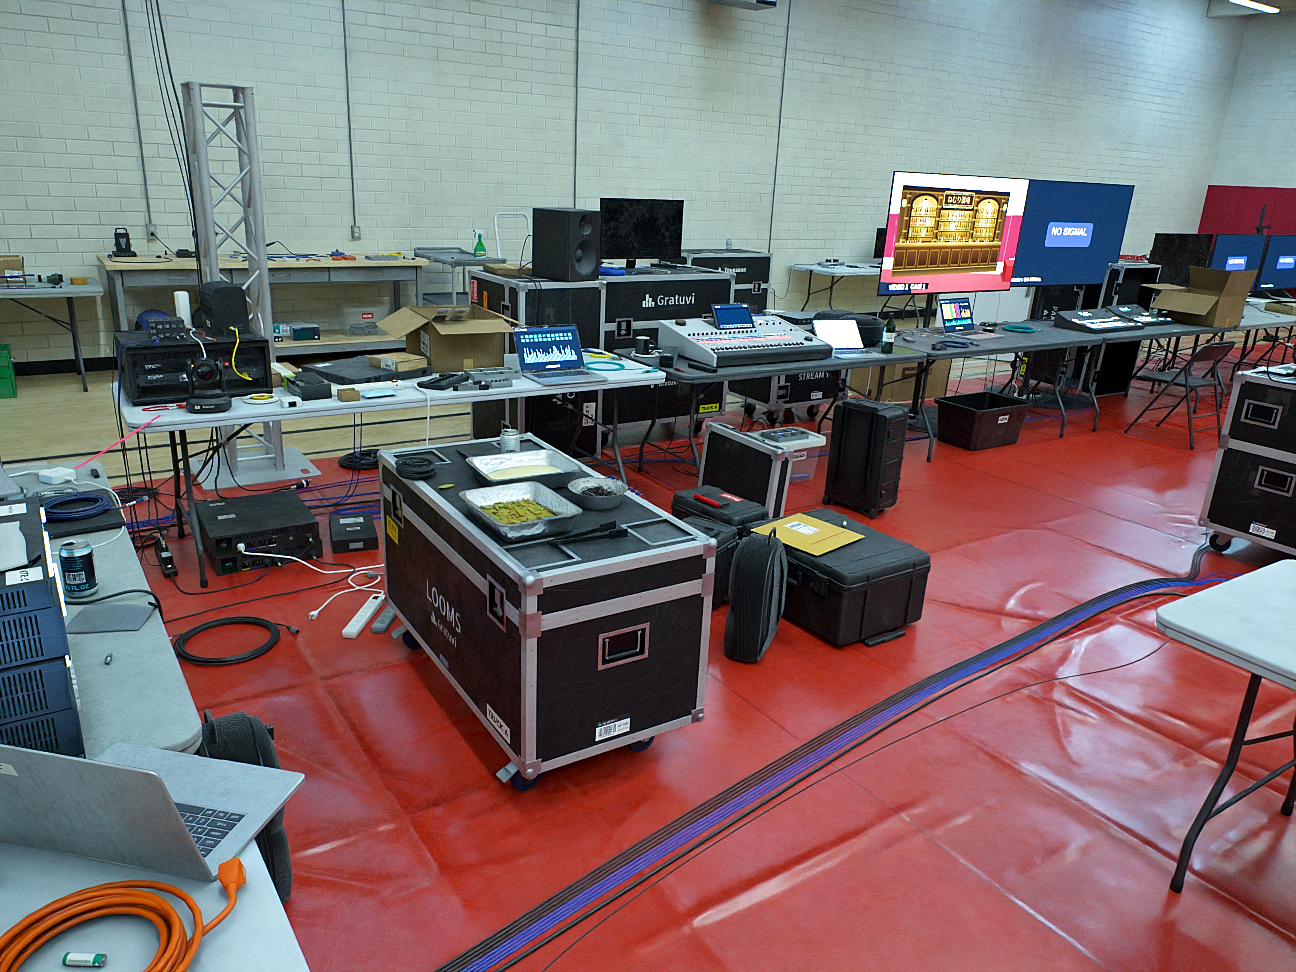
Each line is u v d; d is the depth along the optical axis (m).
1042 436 6.836
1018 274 7.507
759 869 2.429
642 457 5.549
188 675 3.192
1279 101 14.742
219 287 3.857
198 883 1.307
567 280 5.249
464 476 3.075
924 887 2.396
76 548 2.070
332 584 3.921
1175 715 3.247
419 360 4.373
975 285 7.007
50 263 7.023
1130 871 2.488
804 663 3.472
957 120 11.955
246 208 4.987
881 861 2.480
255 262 5.088
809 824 2.608
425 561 3.005
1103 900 2.382
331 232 8.084
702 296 6.003
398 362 4.286
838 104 10.794
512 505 2.752
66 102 6.793
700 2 9.420
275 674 3.224
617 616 2.522
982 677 3.435
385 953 2.116
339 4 7.601
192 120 4.730
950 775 2.856
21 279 6.675
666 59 9.394
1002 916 2.313
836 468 5.053
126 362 3.613
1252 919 2.343
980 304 9.642
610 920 2.241
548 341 4.645
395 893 2.290
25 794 1.262
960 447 6.423
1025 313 9.518
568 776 2.762
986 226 6.870
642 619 2.573
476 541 2.585
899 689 3.326
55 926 1.196
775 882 2.387
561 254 5.234
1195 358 6.574
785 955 2.165
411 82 8.091
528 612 2.358
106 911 1.225
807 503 5.182
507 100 8.609
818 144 10.802
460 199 8.634
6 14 6.464
